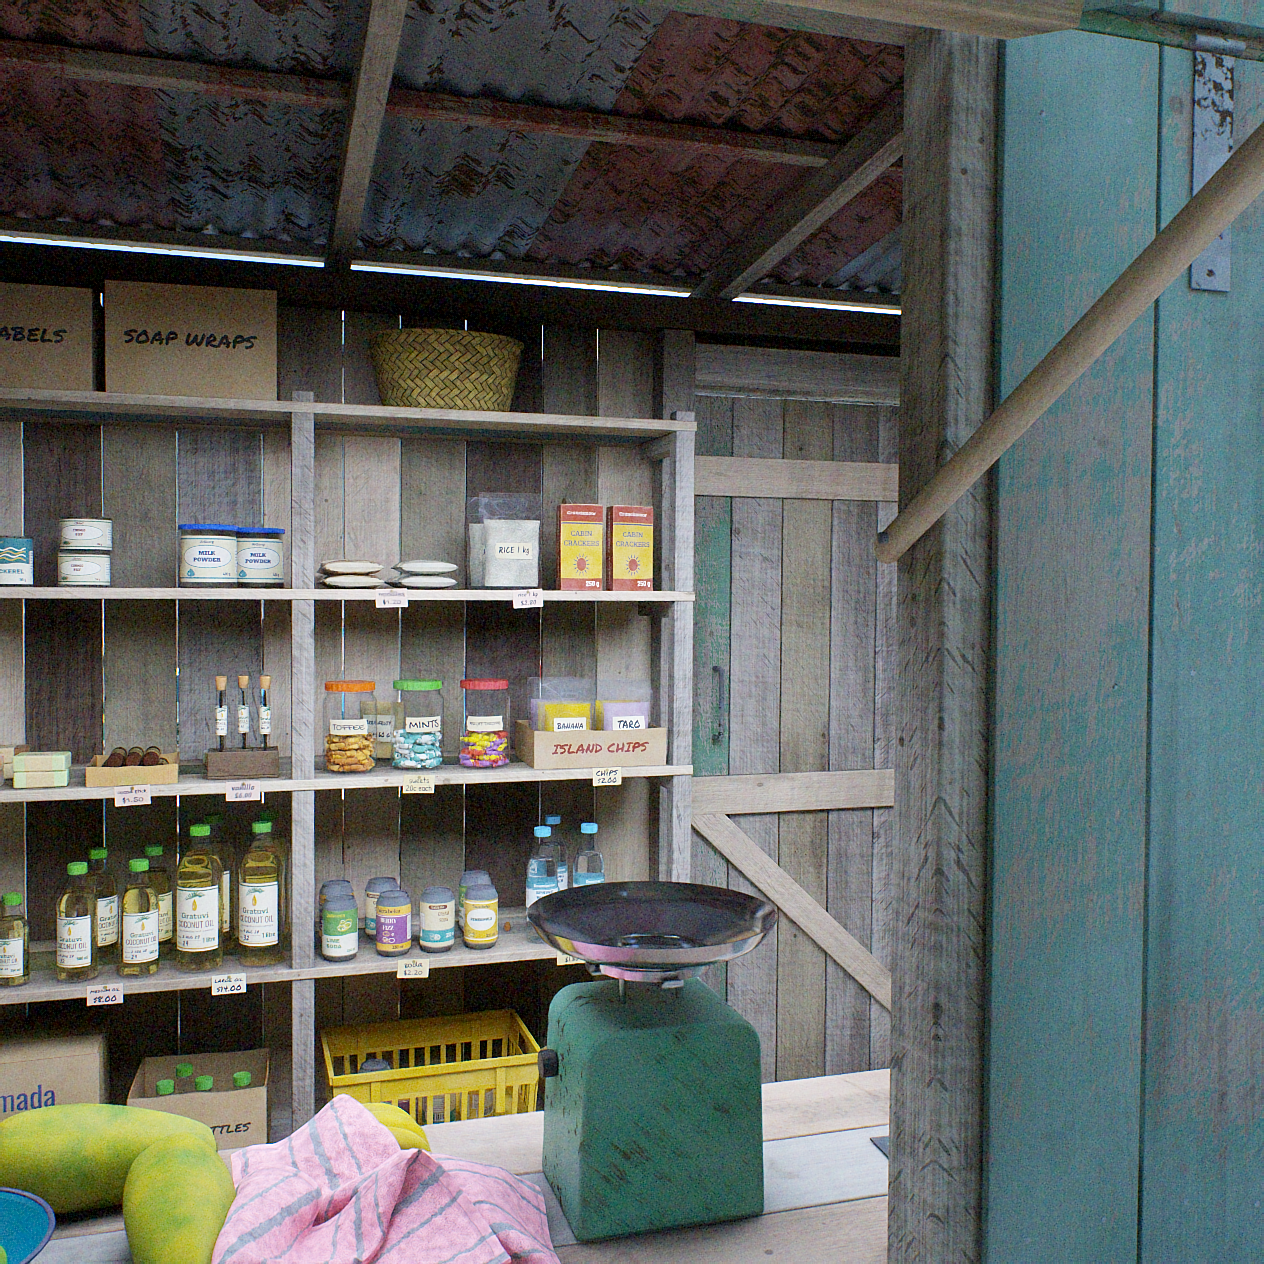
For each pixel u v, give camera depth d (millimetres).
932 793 1028
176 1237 1042
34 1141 1192
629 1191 1183
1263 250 1081
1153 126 1042
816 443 3012
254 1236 1042
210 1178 1115
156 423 2474
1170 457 1058
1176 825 1071
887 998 3095
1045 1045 1036
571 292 2713
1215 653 1078
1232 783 1087
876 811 3092
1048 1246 1043
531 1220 1164
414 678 2718
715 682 2952
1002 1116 1026
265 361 2299
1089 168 1025
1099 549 1038
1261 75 1075
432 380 2400
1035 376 846
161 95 2066
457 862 2759
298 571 2310
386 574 2693
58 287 2192
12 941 2210
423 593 2376
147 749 2361
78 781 2282
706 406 2923
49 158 2300
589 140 2251
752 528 2968
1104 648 1043
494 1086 2466
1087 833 1043
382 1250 1089
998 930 1020
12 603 2474
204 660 2586
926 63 1035
